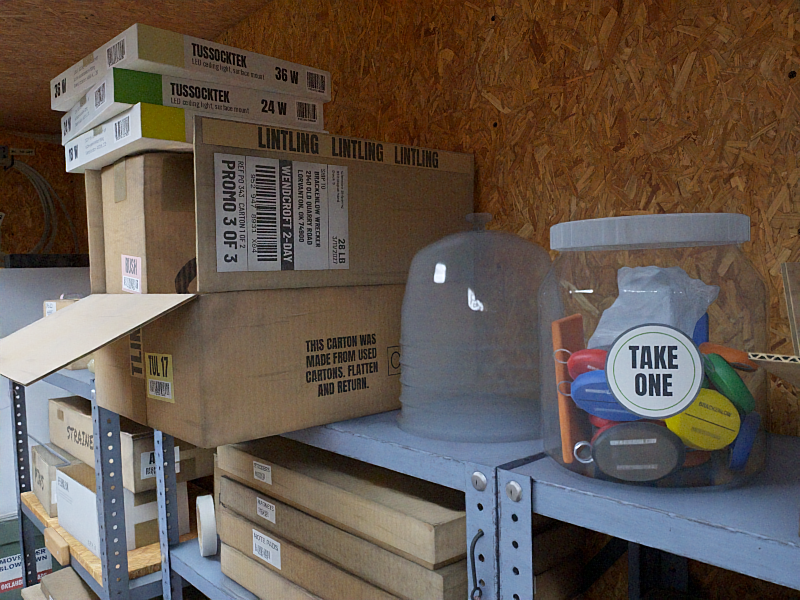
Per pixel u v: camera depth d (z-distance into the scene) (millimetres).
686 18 738
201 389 687
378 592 762
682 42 743
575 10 845
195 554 1170
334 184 790
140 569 1227
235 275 710
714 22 715
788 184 668
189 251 878
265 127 725
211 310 694
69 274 2225
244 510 991
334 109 1245
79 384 1229
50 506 1501
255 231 722
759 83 684
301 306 767
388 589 748
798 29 652
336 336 800
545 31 881
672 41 751
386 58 1127
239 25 1504
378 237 840
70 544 1346
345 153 799
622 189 809
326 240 786
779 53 667
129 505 1306
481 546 601
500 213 956
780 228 676
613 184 818
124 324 671
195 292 884
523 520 563
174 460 1223
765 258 689
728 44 705
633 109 792
